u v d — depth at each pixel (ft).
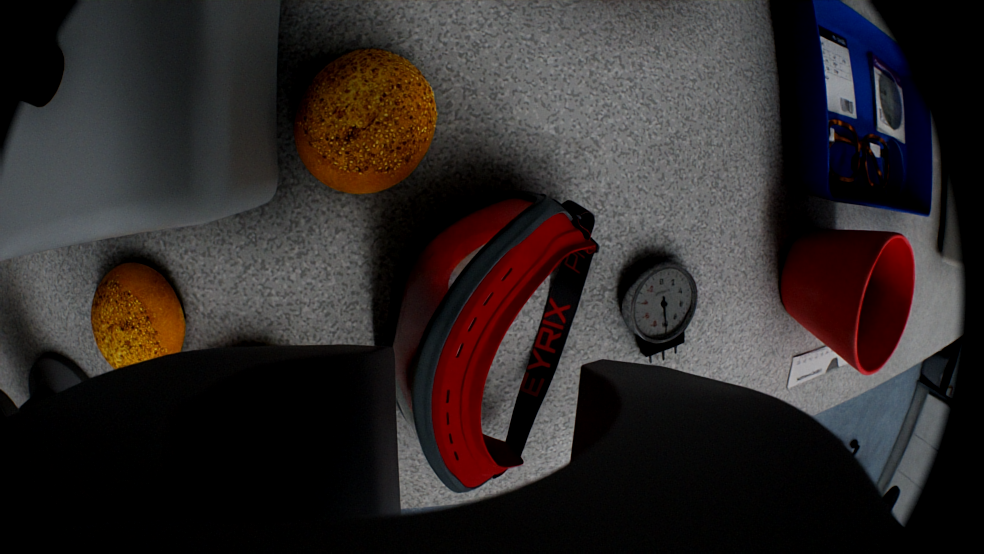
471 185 0.783
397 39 0.689
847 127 0.788
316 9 0.648
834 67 0.797
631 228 0.849
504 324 0.616
